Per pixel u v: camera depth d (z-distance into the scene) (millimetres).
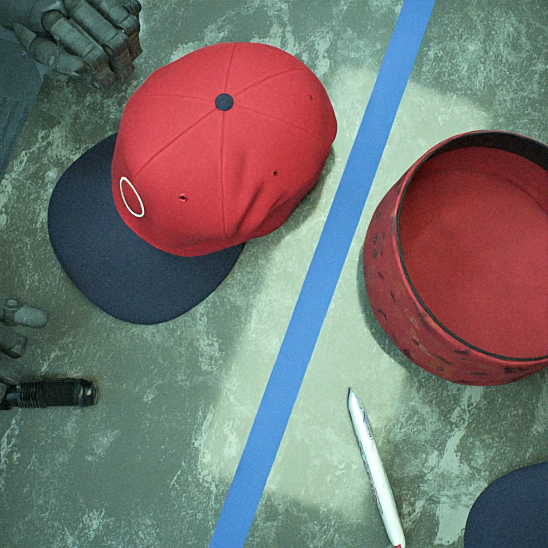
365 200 734
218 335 721
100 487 705
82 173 729
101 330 724
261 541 695
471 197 726
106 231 691
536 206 725
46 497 704
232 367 717
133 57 648
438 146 630
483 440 702
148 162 614
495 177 725
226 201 626
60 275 732
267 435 708
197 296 720
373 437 669
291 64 652
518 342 693
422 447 703
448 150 662
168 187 616
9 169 748
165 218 641
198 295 720
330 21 759
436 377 711
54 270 733
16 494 705
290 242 731
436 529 693
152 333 723
